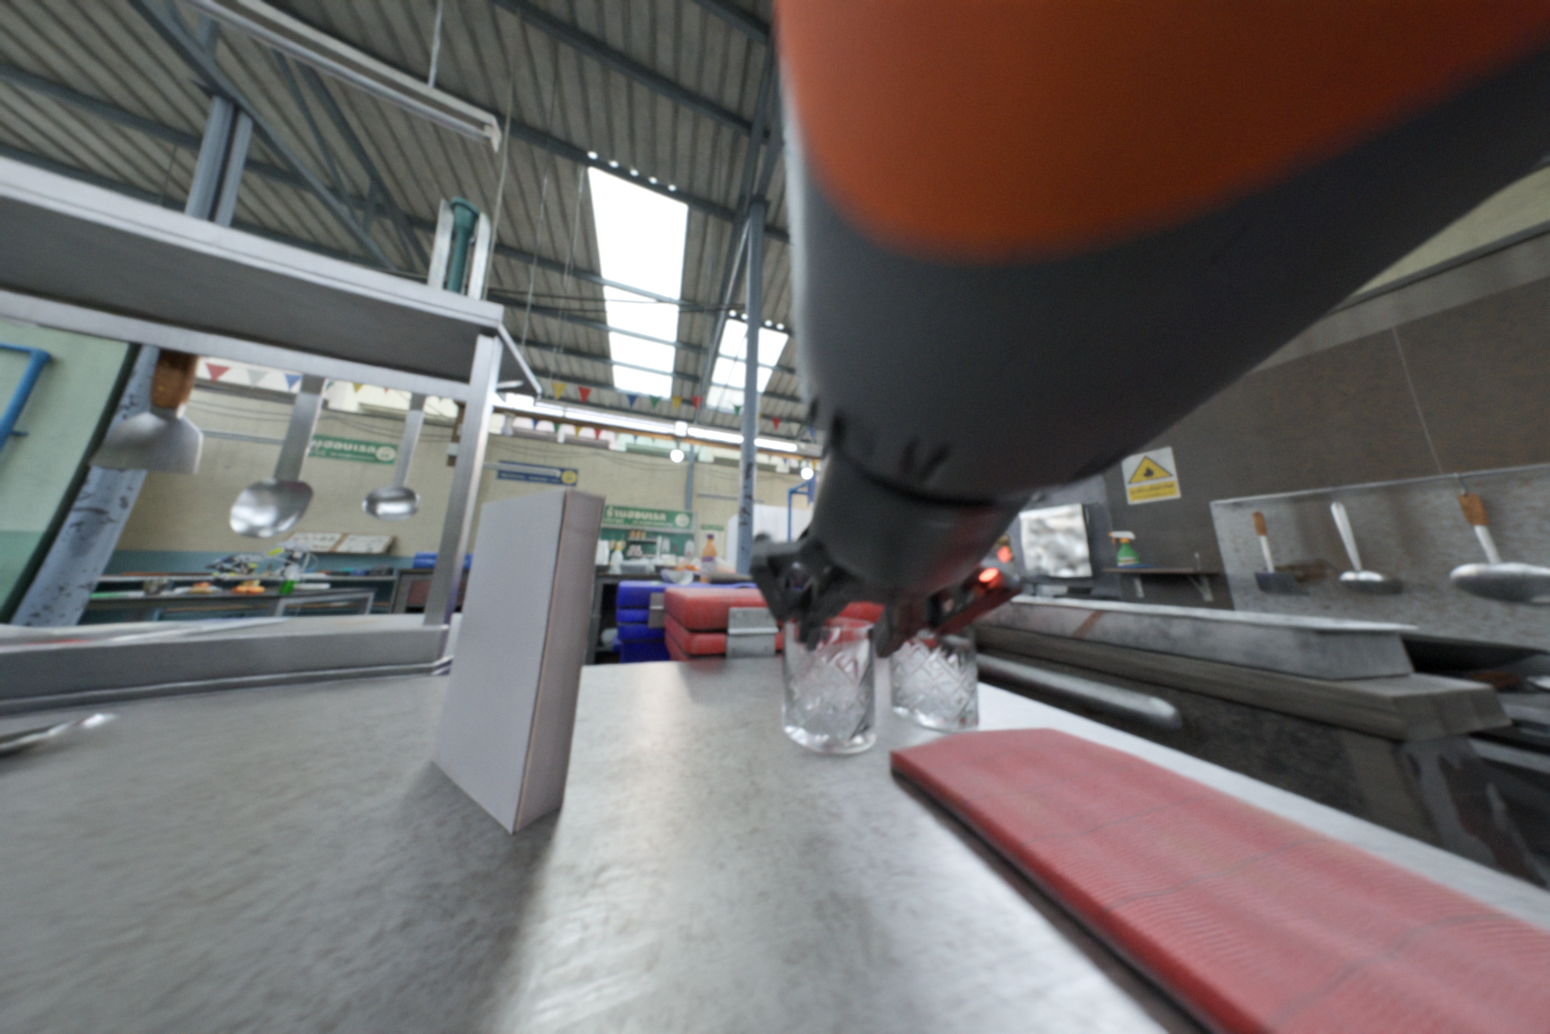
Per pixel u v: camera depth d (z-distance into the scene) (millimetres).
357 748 265
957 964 128
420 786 218
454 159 3477
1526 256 1395
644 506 6289
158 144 3568
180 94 3270
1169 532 1991
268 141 2709
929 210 50
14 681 402
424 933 136
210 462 4733
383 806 202
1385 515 1502
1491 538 1365
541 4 2749
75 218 472
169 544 4529
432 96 1074
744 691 397
